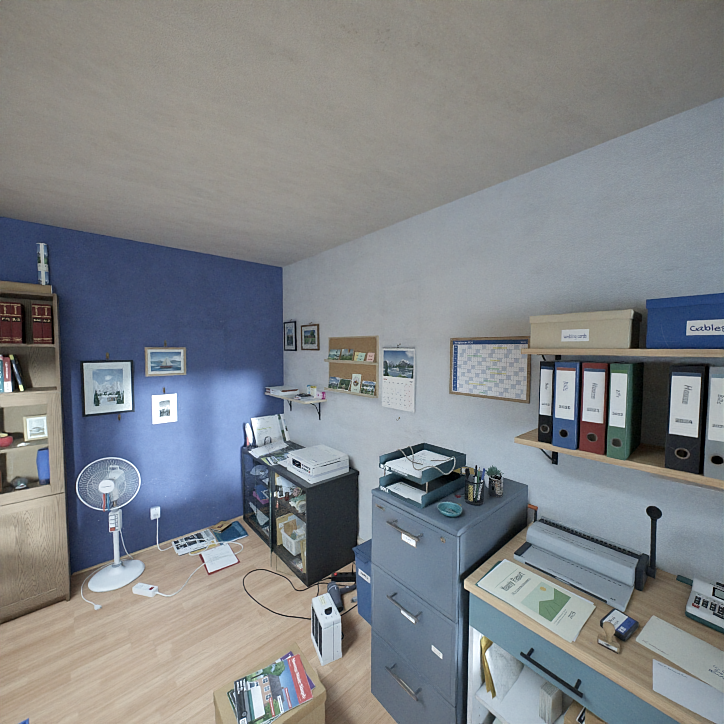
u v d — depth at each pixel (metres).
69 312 2.358
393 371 2.248
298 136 1.308
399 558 1.418
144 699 1.569
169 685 1.635
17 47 0.923
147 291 2.666
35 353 2.241
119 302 2.547
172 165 1.520
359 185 1.702
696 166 1.146
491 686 1.210
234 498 3.207
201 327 2.947
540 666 0.959
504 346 1.674
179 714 1.506
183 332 2.852
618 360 1.328
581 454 1.175
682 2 0.797
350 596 2.223
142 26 0.861
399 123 1.230
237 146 1.374
